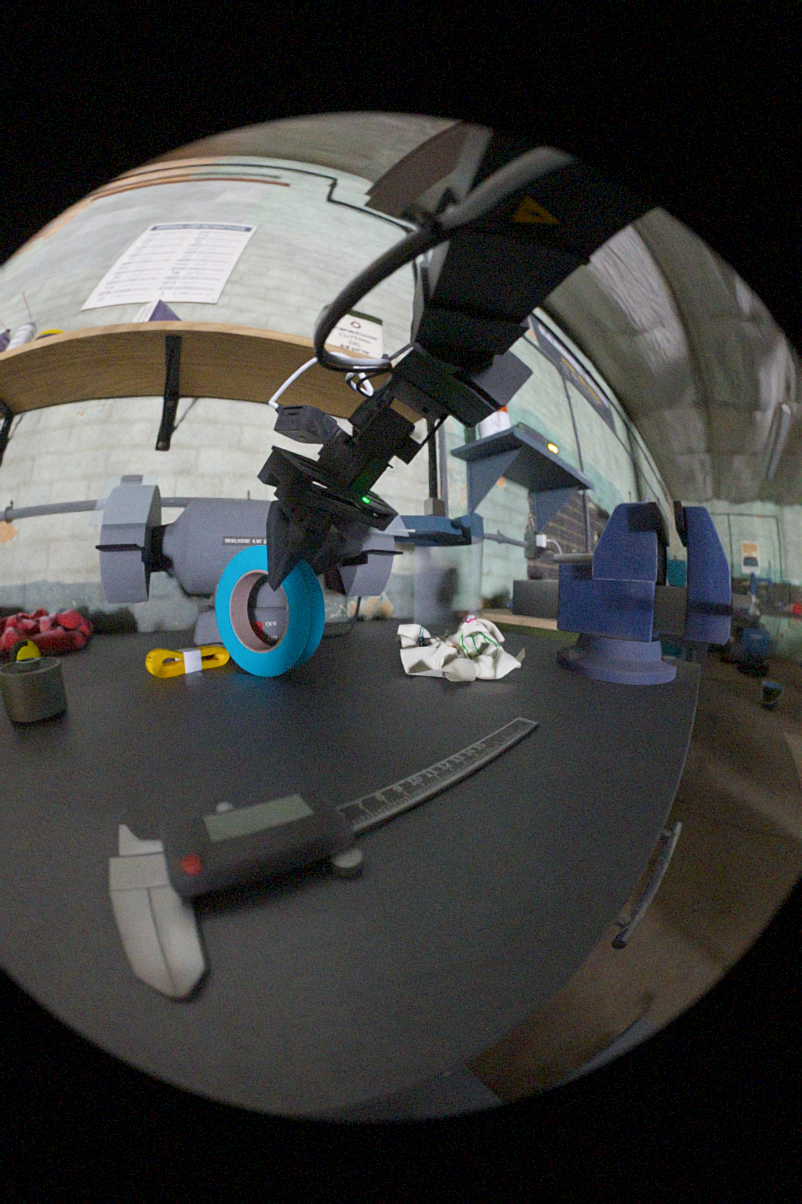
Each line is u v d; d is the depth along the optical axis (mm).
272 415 641
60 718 146
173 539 346
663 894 405
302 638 275
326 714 215
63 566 448
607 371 1803
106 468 472
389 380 194
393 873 79
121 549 269
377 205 569
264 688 266
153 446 520
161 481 541
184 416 539
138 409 478
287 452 200
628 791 98
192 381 478
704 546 177
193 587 371
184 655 291
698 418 1649
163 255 328
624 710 187
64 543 443
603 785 108
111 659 319
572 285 932
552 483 1041
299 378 536
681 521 191
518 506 1125
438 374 135
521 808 106
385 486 815
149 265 323
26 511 361
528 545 1134
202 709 208
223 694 243
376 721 205
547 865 72
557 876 66
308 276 592
